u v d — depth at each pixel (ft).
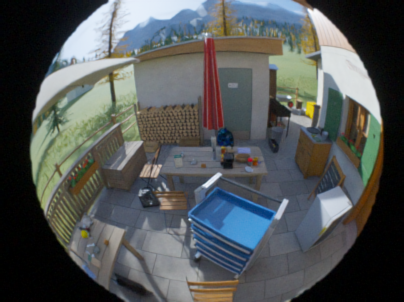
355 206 4.657
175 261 5.619
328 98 7.715
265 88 12.713
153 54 11.039
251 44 10.139
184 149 9.297
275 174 10.562
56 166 6.132
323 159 8.798
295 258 4.919
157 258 5.680
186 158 8.475
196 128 13.978
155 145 14.217
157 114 13.494
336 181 5.505
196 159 8.352
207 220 4.061
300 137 10.404
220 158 8.321
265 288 3.843
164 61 12.211
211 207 4.467
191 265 5.456
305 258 4.680
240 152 8.703
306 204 7.775
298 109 24.068
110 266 2.978
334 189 4.938
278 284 3.834
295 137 15.208
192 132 14.192
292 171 10.625
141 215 8.003
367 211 3.541
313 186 8.943
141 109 14.557
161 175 11.194
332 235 5.156
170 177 7.846
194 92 13.478
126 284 3.662
